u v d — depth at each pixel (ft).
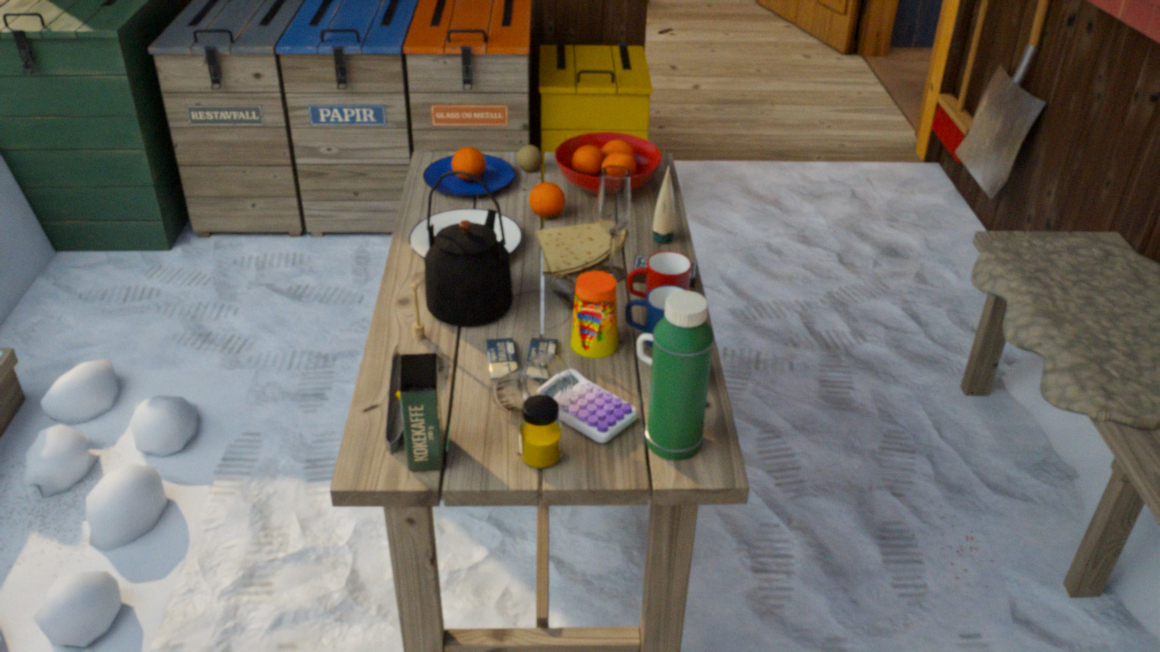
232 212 10.946
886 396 9.089
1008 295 7.793
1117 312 7.534
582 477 4.762
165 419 8.158
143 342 9.534
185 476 8.070
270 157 10.584
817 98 14.793
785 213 11.860
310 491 7.968
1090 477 8.205
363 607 7.041
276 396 8.918
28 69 9.579
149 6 10.193
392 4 10.945
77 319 9.820
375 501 4.702
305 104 10.256
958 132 11.956
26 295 10.148
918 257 11.103
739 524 7.767
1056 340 7.217
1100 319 7.451
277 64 10.065
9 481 7.968
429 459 4.722
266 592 7.132
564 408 5.065
